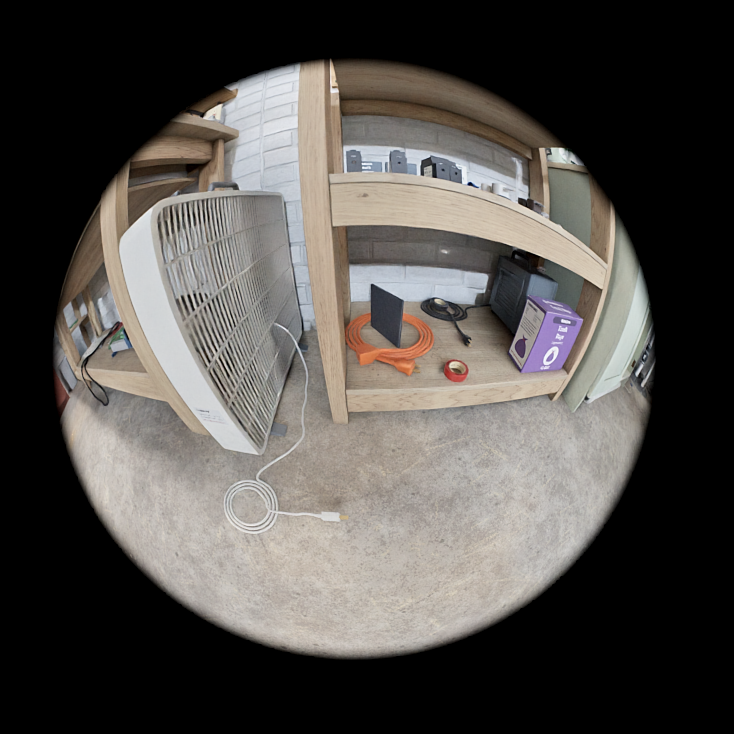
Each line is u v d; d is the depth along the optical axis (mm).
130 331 256
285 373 637
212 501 342
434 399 469
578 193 176
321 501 377
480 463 409
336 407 487
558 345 385
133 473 314
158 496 297
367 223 246
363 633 107
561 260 226
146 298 173
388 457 455
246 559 244
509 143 248
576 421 410
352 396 464
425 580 214
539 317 360
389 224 246
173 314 194
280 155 417
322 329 354
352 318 672
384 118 321
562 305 371
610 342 254
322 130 148
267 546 282
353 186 212
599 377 312
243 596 156
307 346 779
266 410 491
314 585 219
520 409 508
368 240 639
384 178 201
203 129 156
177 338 216
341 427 525
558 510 224
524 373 448
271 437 501
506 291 588
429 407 488
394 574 238
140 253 131
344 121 337
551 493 275
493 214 212
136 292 164
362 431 513
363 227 606
